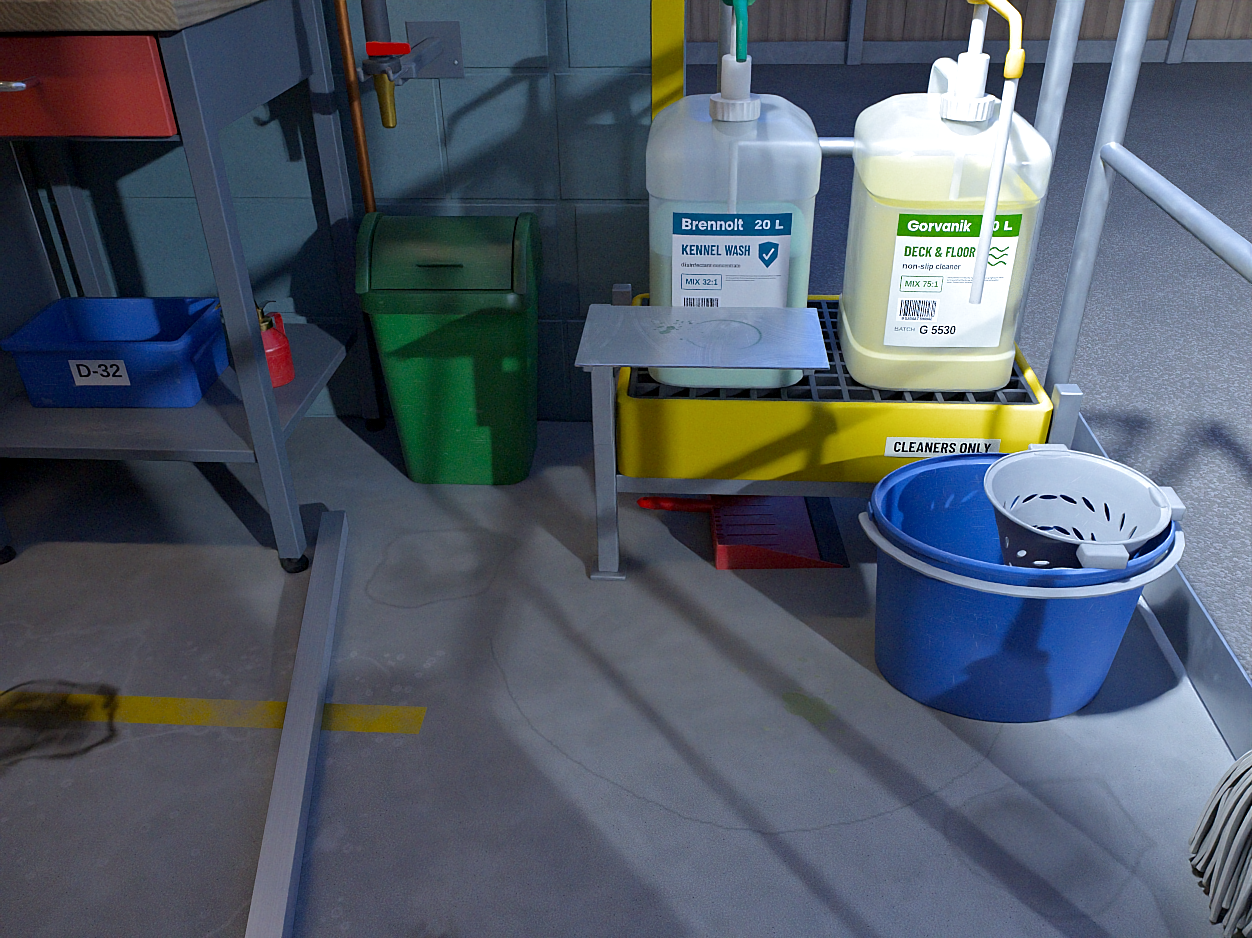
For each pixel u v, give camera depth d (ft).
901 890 3.818
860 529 5.798
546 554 5.645
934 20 26.493
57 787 4.303
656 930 3.695
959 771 4.296
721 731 4.510
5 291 6.003
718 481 5.129
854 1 25.998
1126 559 3.983
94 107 4.285
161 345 5.366
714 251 4.658
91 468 6.505
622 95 5.820
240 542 5.790
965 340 4.796
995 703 4.462
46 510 6.102
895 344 4.836
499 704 4.673
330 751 4.448
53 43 4.163
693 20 26.868
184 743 4.501
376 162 6.112
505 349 5.726
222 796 4.247
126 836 4.084
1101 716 4.549
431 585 5.427
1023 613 4.162
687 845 4.004
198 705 4.697
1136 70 5.336
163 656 4.987
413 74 4.956
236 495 6.208
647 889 3.840
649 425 4.948
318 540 5.561
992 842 3.992
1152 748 4.386
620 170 6.038
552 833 4.063
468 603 5.294
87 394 5.573
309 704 4.504
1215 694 4.465
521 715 4.612
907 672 4.597
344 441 6.746
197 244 6.454
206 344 5.685
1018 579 4.071
